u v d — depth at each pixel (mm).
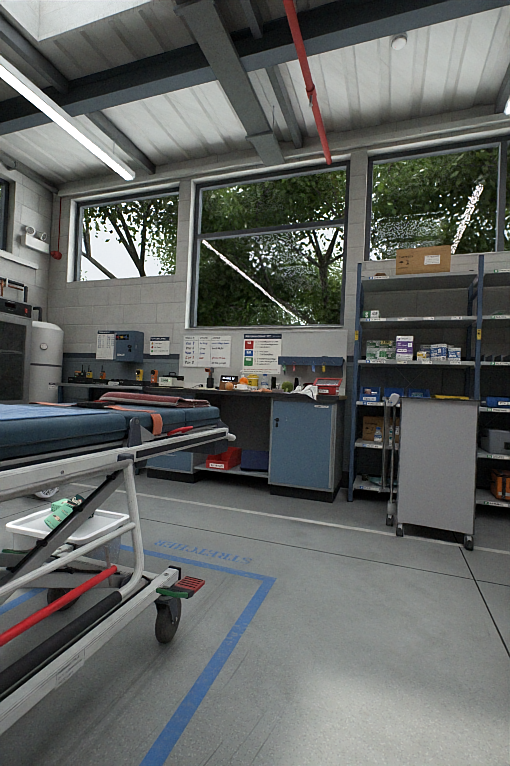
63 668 854
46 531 1638
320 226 3778
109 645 1278
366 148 3540
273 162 3767
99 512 1922
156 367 4249
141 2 2482
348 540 2277
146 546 2071
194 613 1478
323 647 1314
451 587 1767
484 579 1859
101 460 917
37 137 3901
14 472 706
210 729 980
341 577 1817
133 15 2565
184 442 1281
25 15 2689
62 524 925
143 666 1189
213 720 1007
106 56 2922
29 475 734
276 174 3935
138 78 2984
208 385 3847
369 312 3109
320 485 3012
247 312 10300
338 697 1101
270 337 3765
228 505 2855
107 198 4662
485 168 5536
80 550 760
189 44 2765
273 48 2545
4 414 837
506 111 2798
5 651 1229
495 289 3162
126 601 1107
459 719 1043
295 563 1944
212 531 2326
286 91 3150
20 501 2740
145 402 1454
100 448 964
